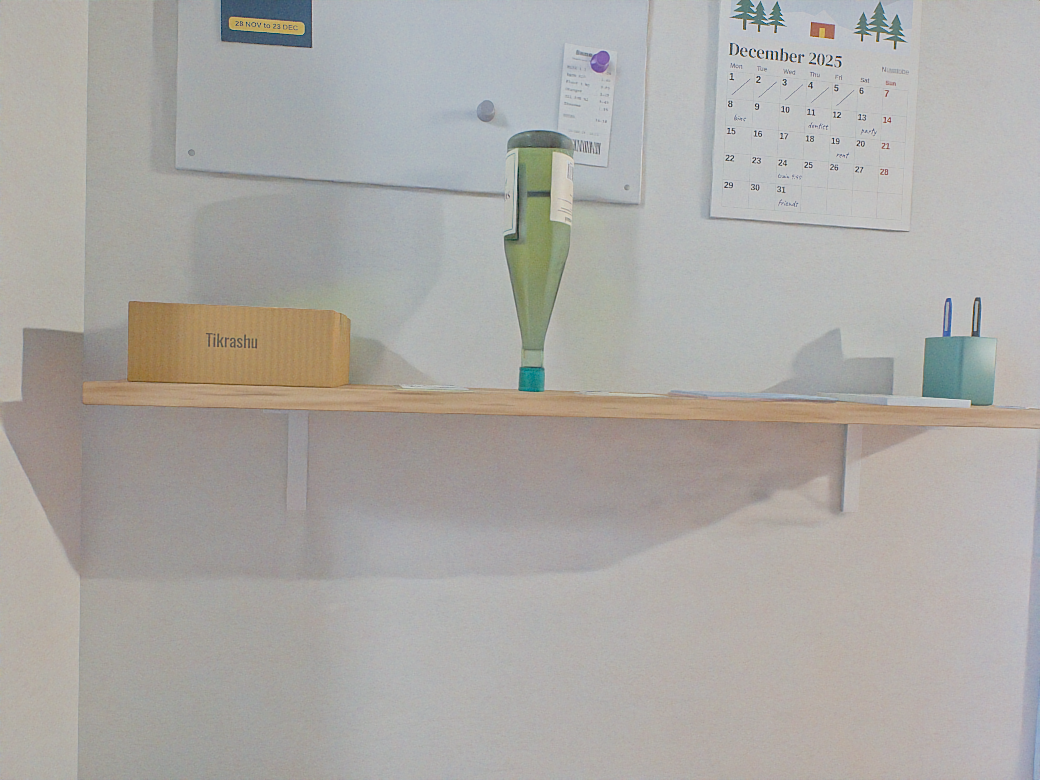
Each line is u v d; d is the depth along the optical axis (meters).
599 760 0.907
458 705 0.875
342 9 0.810
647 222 0.888
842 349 0.938
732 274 0.909
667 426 0.903
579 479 0.888
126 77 0.785
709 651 0.925
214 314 0.665
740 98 0.895
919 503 0.966
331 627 0.846
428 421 0.854
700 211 0.898
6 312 0.638
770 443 0.927
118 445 0.800
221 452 0.818
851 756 0.965
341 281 0.831
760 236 0.913
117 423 0.799
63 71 0.727
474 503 0.868
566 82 0.853
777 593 0.937
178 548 0.815
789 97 0.906
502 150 0.846
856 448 0.939
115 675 0.809
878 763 0.972
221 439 0.817
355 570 0.848
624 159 0.871
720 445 0.916
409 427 0.851
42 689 0.723
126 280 0.794
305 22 0.803
